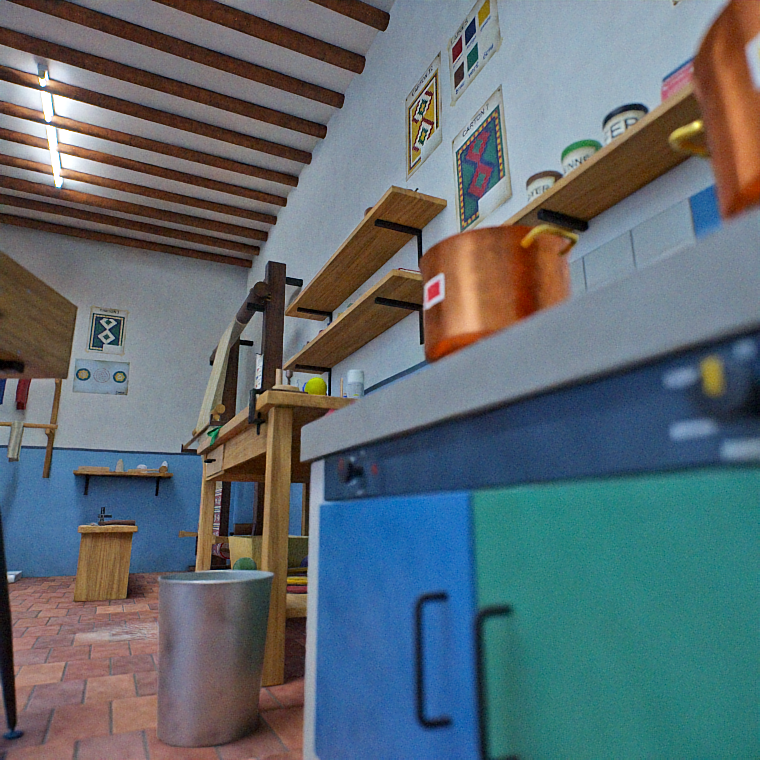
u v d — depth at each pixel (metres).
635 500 0.389
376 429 0.783
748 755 0.306
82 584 2.975
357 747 0.744
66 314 1.284
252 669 1.130
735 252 0.338
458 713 0.549
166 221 4.695
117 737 1.102
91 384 4.706
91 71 3.124
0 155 3.797
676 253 0.375
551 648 0.446
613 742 0.385
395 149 2.518
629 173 1.188
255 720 1.143
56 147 3.681
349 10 2.678
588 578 0.420
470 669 0.539
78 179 4.006
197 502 4.858
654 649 0.364
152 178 4.104
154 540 4.645
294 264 3.928
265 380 3.385
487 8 1.919
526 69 1.681
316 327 3.314
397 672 0.667
